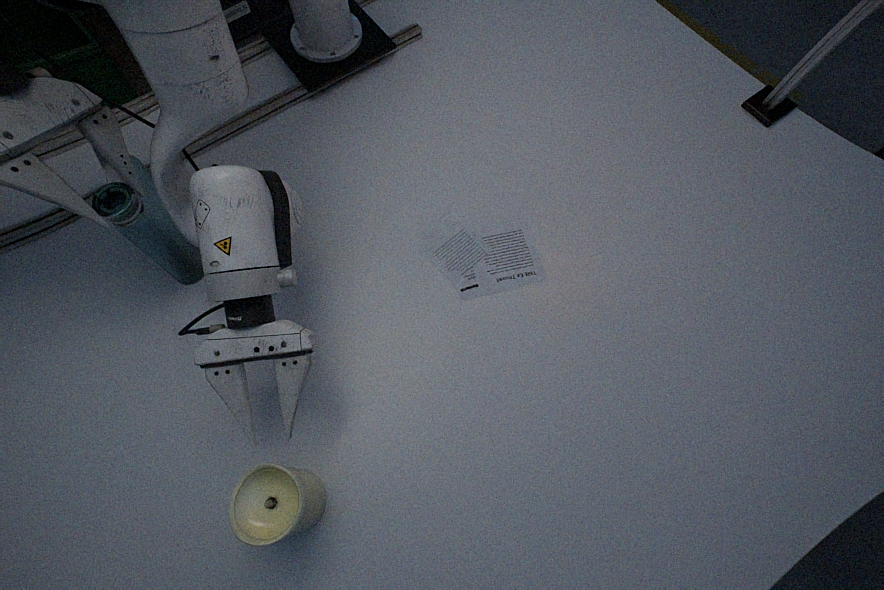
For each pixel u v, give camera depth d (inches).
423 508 22.99
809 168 30.46
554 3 35.90
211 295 18.73
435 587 21.76
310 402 24.82
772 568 22.20
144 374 25.30
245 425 20.14
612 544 22.46
